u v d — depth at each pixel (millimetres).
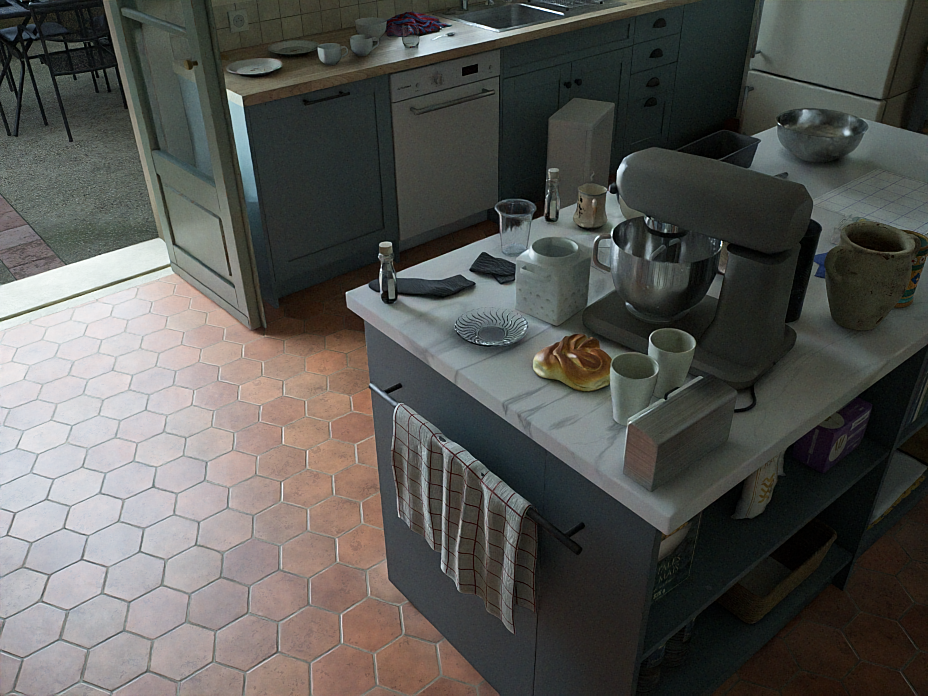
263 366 3214
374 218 3705
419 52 3487
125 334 3414
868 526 2290
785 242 1404
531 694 1908
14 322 3499
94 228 4239
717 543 1774
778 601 2073
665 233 1563
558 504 1532
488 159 3974
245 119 3110
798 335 1682
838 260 1639
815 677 2074
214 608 2270
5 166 4952
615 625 1532
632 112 4508
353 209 3611
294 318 3500
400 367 1818
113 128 5481
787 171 2384
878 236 1676
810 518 1844
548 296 1699
